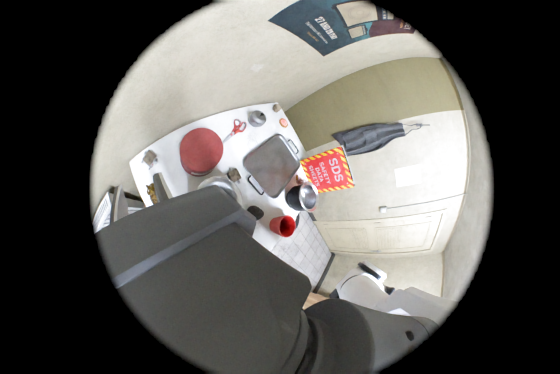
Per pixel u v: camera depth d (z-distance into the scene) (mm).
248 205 554
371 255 1796
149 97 100
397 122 711
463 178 367
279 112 798
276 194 674
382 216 1300
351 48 293
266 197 632
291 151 811
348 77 711
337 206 1623
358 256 2006
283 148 768
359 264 246
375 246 1632
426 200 834
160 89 116
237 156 544
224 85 320
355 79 693
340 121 1011
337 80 778
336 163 716
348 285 164
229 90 372
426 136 582
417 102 480
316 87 836
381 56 346
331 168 751
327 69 530
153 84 79
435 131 487
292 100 956
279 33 161
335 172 746
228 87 348
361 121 904
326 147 1249
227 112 516
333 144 1188
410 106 549
